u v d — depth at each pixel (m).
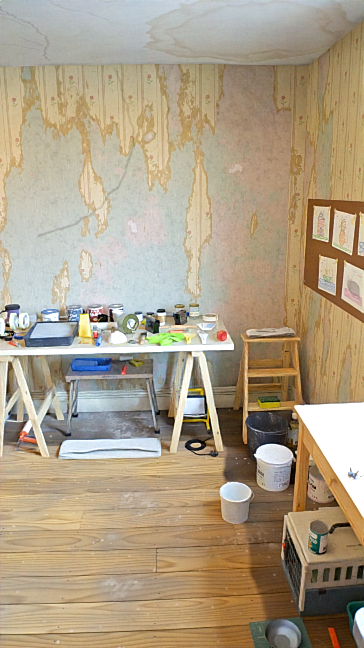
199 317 3.423
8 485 2.746
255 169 3.254
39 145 3.136
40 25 2.257
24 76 3.011
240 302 3.512
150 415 3.619
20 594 1.972
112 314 3.266
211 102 3.118
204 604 1.924
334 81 2.634
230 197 3.298
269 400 3.206
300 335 3.473
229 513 2.401
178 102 3.108
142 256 3.380
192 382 3.670
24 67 2.996
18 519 2.452
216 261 3.418
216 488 2.712
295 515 2.039
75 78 3.032
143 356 3.590
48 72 3.013
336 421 1.893
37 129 3.107
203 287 3.466
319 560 1.781
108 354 3.571
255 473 2.851
